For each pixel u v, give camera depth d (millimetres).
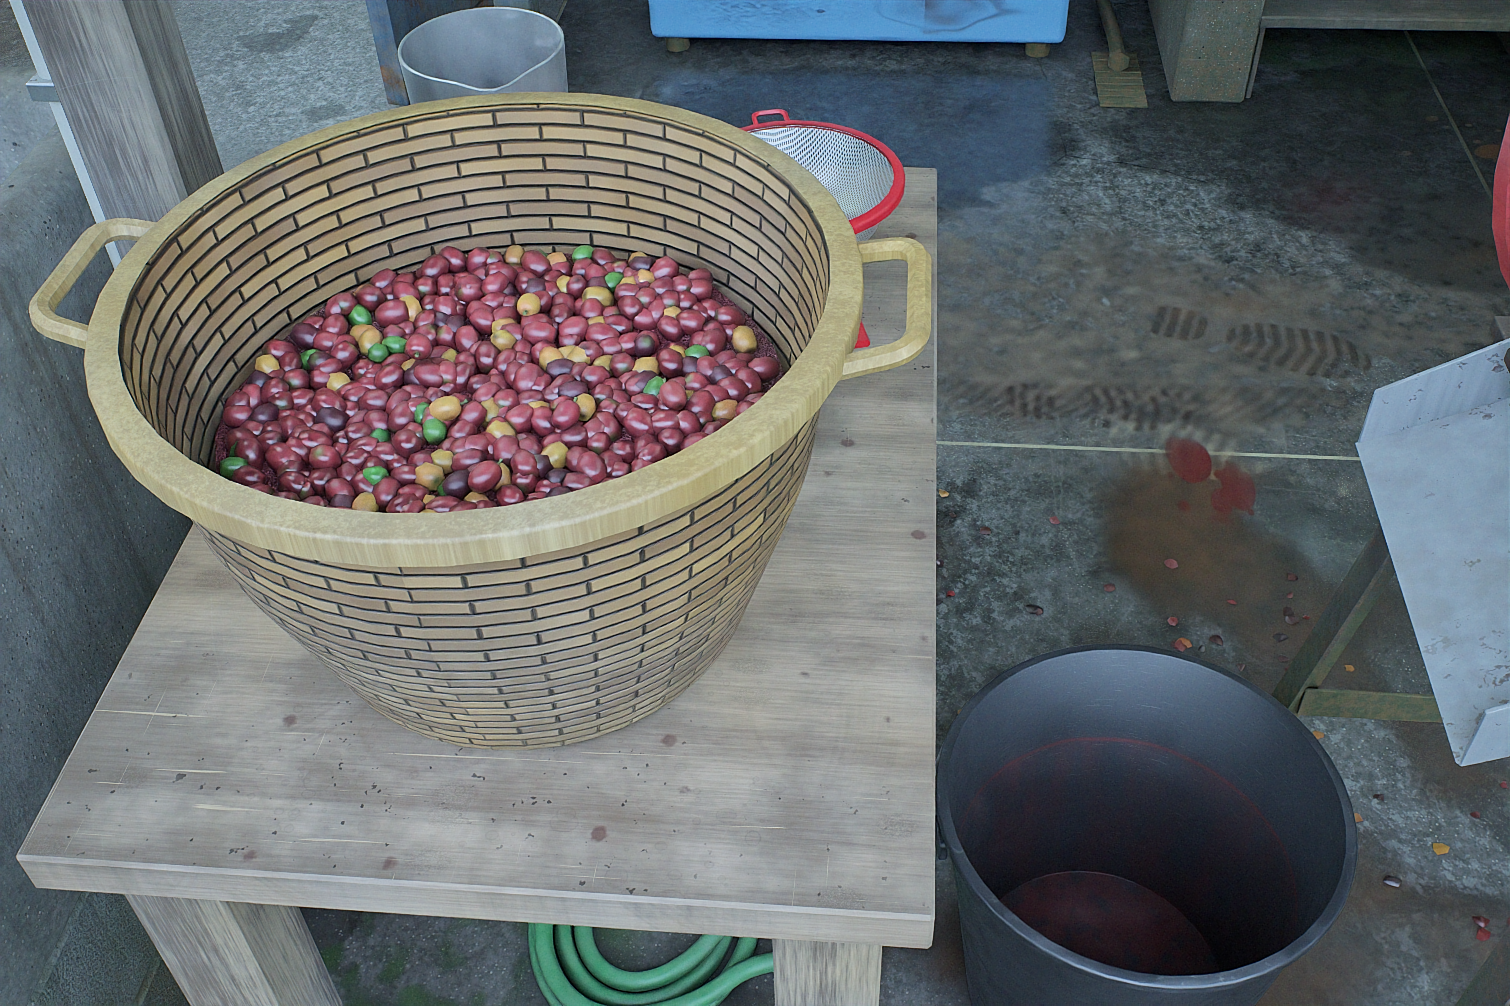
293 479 676
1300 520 1722
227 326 747
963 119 2441
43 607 952
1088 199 2249
